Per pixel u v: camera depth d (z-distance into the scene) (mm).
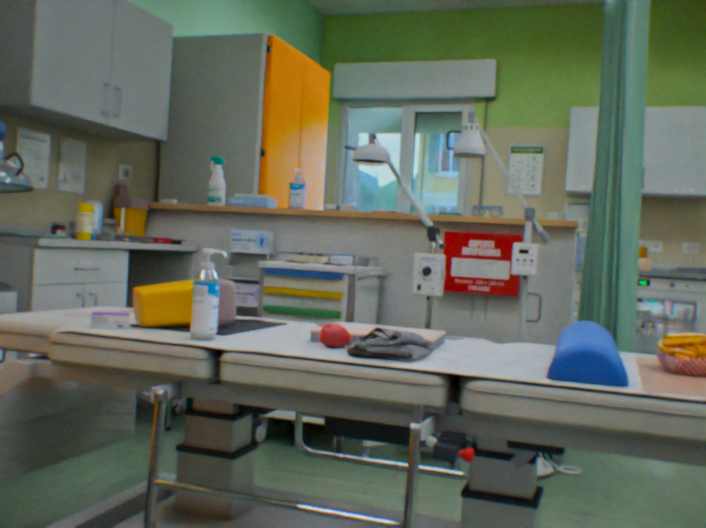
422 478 3153
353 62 6713
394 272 3798
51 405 2085
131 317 2181
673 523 2780
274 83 4266
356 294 3429
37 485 2787
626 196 3084
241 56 4267
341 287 3402
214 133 4319
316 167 4932
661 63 5897
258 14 5622
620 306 3084
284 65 4376
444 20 6451
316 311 3413
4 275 3059
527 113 6224
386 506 2781
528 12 6225
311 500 2153
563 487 3143
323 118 4996
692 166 5518
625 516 2826
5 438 1942
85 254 3302
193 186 4361
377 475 3158
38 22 3106
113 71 3580
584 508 2890
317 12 6682
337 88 6667
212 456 1975
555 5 6157
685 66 5841
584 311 3360
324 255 3870
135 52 3731
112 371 1765
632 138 3079
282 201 4463
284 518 1999
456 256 3644
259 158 4229
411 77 6452
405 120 6601
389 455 3478
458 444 1469
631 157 3079
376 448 3588
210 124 4328
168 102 4028
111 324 1871
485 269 3599
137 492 2236
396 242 3796
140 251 4255
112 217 4134
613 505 2946
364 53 6680
